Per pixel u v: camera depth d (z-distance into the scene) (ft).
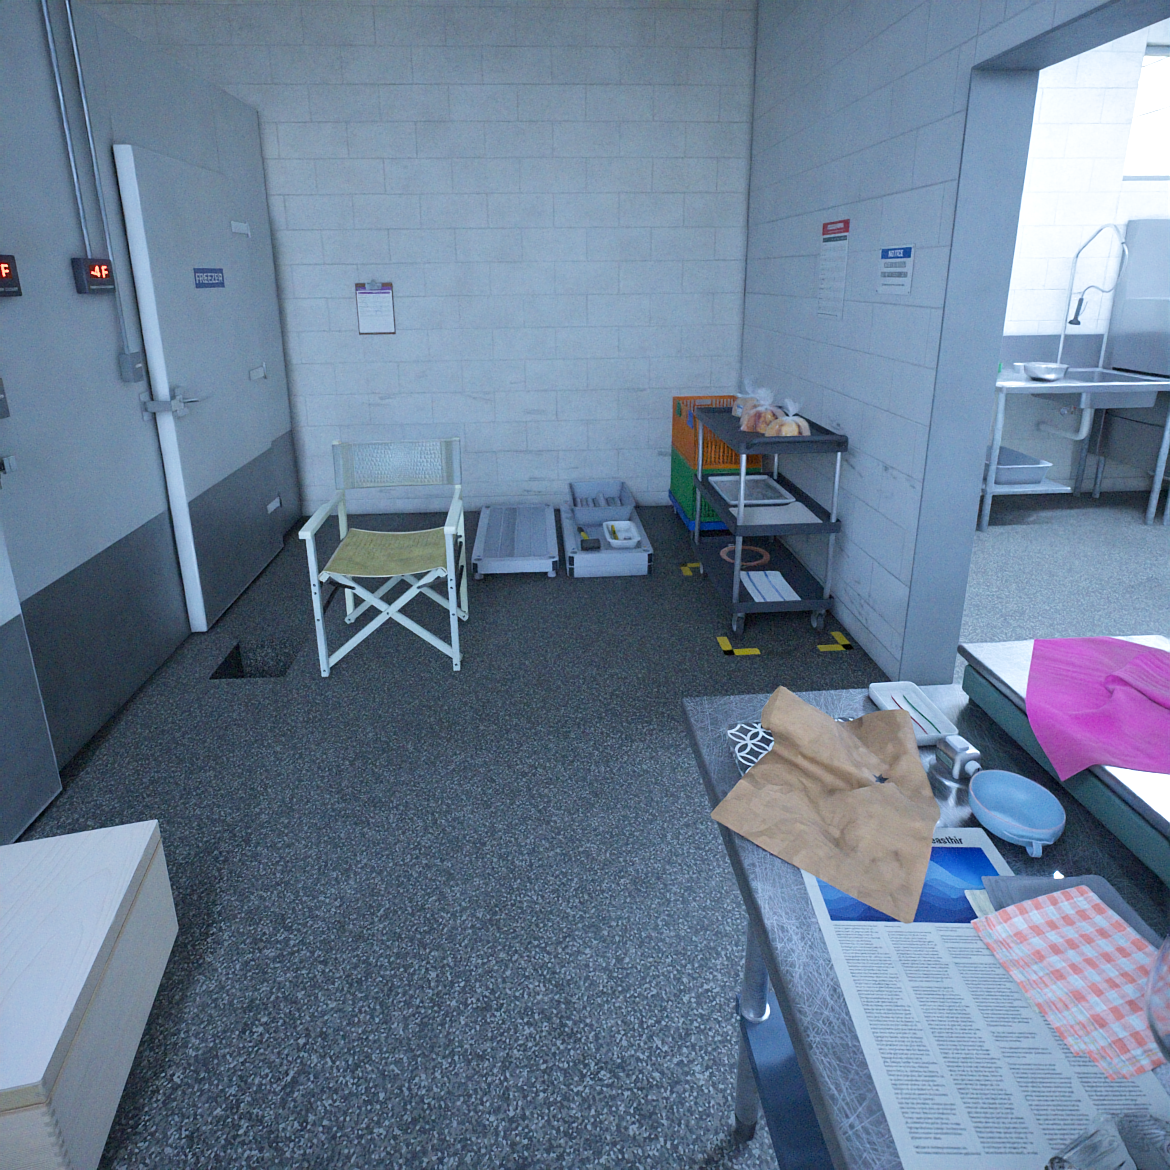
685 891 5.725
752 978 3.745
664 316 14.397
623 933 5.363
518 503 15.203
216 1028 4.711
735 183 13.822
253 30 12.671
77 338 7.678
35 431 6.994
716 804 2.888
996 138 6.939
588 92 13.256
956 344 7.443
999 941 2.214
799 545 11.691
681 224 13.960
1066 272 14.649
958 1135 1.729
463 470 14.965
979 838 2.641
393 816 6.570
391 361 14.304
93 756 7.436
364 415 14.548
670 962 5.129
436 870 5.960
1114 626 9.898
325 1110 4.237
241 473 11.306
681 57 13.195
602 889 5.755
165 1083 4.389
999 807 2.758
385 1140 4.085
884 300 8.657
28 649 6.464
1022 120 6.910
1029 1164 1.666
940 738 3.152
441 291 14.016
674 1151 4.016
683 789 6.877
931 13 7.475
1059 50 6.195
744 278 14.297
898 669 8.485
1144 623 9.970
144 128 9.127
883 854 2.529
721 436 9.867
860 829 2.617
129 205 8.521
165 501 9.436
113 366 8.330
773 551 11.563
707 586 11.387
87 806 6.725
